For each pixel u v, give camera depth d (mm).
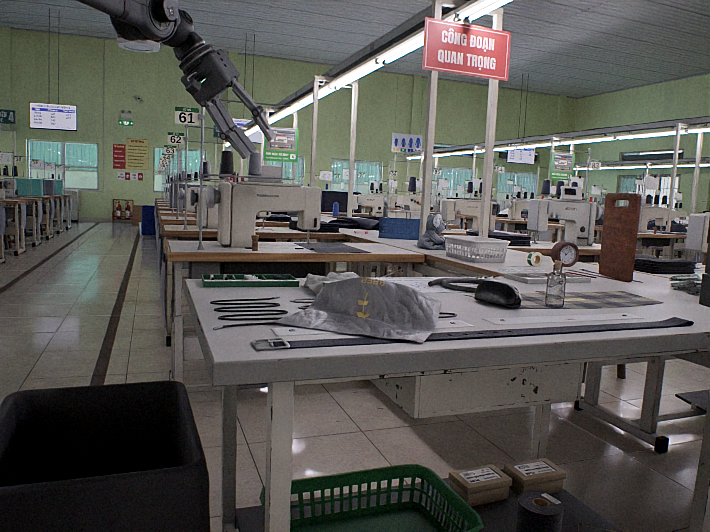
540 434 1725
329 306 1062
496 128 18592
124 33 1146
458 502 1323
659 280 2166
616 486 2038
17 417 1147
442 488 1393
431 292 1342
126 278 6105
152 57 14724
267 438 843
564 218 3735
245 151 1346
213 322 943
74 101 14225
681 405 2917
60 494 810
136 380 2933
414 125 17436
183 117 2388
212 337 848
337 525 1387
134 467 1264
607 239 2216
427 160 3151
